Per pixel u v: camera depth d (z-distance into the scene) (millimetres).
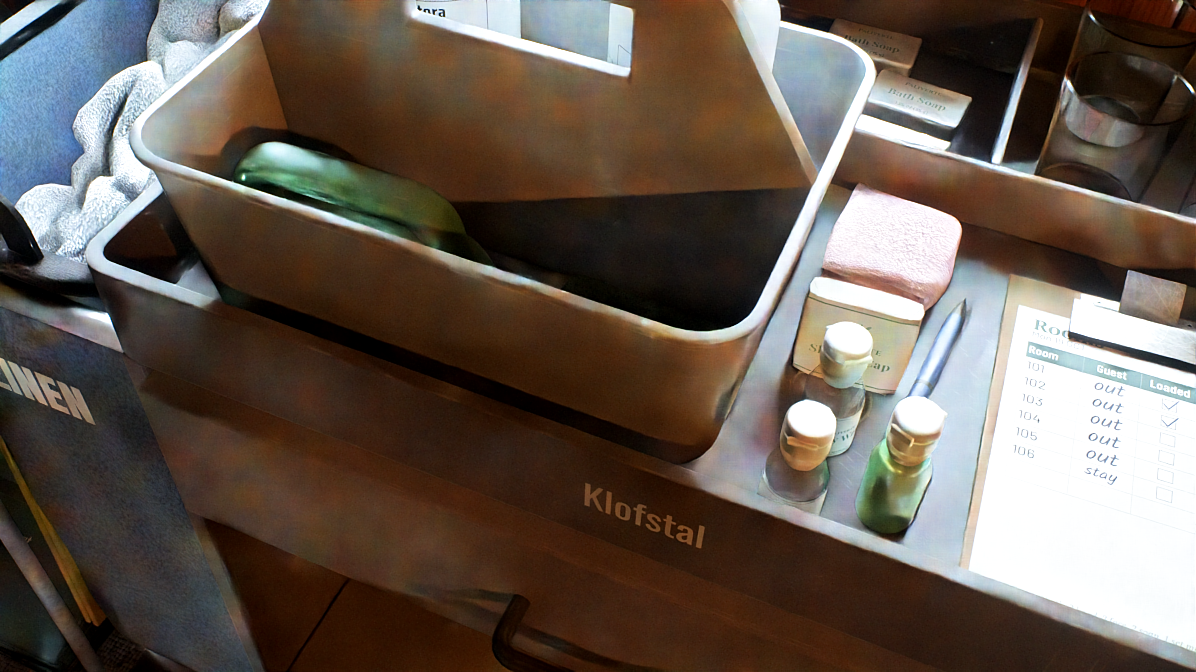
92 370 748
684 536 534
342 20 598
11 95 827
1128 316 647
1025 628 479
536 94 580
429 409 547
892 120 777
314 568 941
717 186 573
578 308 491
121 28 907
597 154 591
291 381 581
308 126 666
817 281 587
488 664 960
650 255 626
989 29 815
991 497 569
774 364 629
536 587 603
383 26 590
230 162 635
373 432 584
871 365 601
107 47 898
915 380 614
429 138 633
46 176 877
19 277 667
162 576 976
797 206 562
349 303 576
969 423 605
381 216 586
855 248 664
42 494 958
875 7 838
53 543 1134
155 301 581
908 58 810
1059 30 795
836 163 563
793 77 658
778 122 533
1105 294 674
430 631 979
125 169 797
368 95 629
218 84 611
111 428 800
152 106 575
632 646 605
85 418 796
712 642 568
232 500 682
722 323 640
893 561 483
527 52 566
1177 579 541
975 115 790
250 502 673
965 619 491
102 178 793
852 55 630
